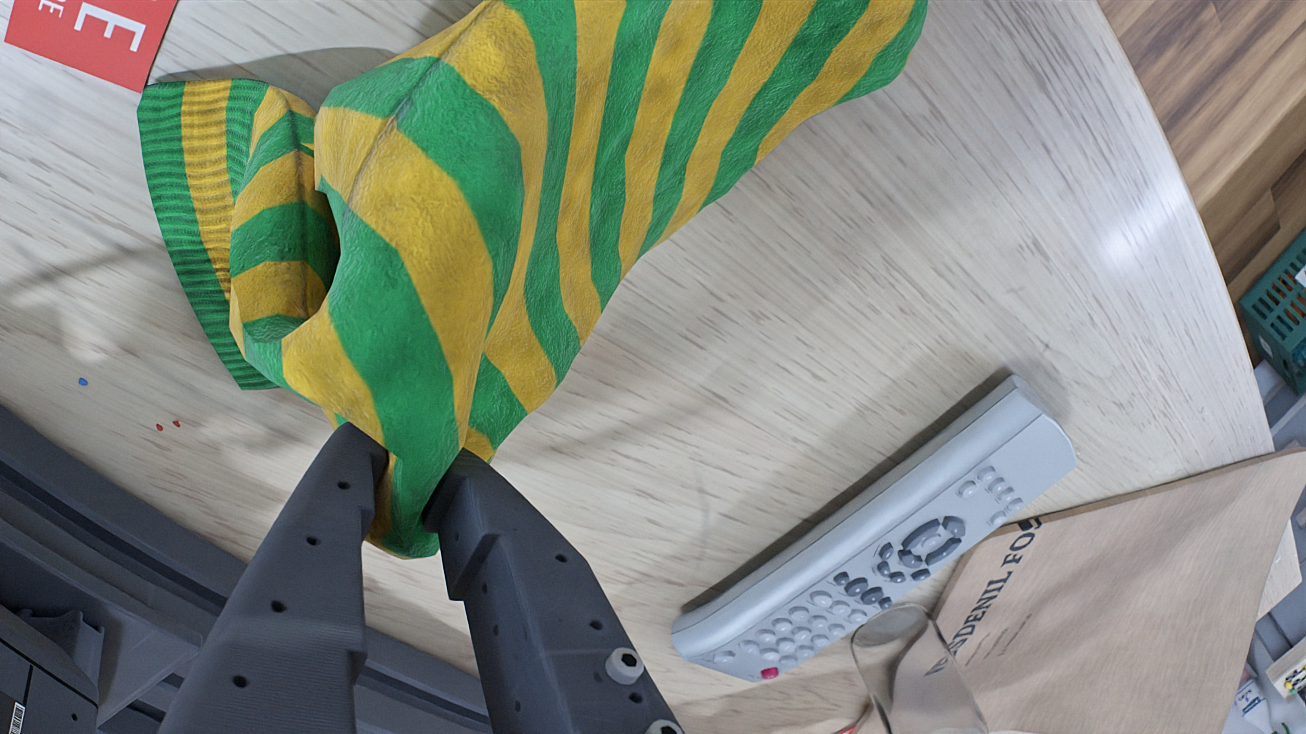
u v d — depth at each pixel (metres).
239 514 0.216
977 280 0.225
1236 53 1.265
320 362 0.093
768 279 0.207
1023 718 0.462
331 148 0.109
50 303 0.159
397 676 0.255
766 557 0.289
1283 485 0.385
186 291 0.163
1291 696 1.490
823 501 0.275
